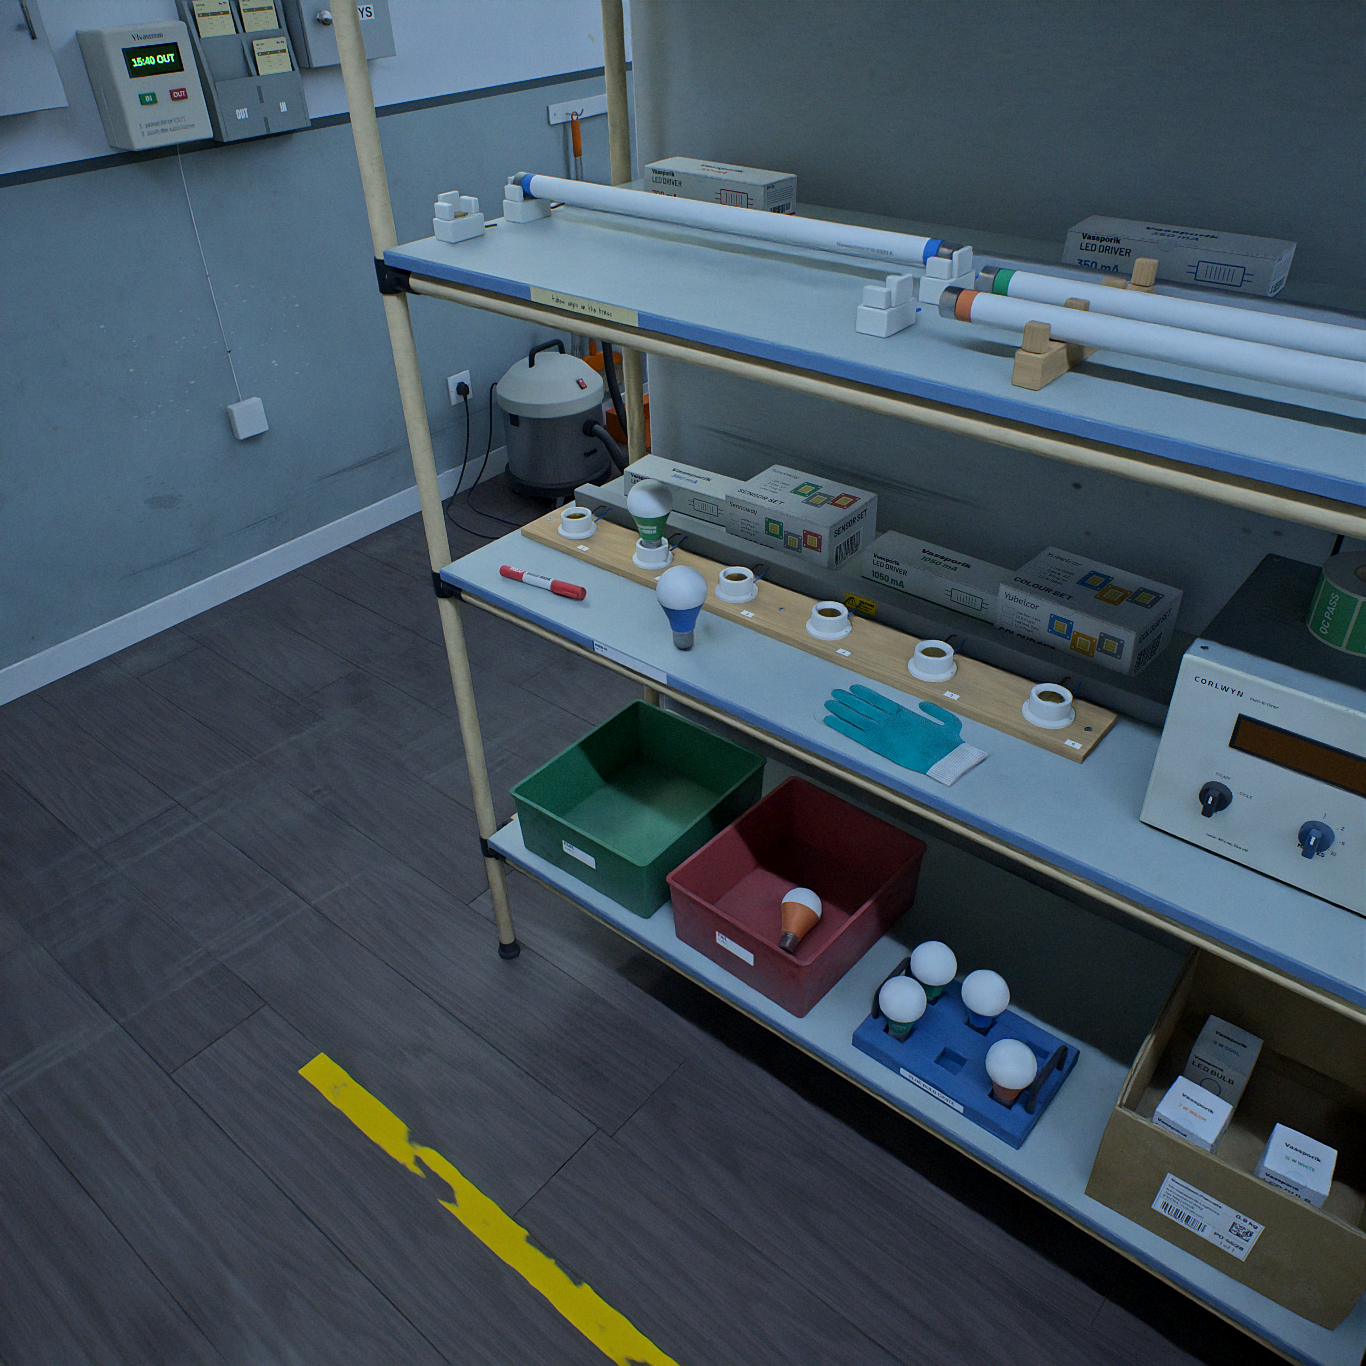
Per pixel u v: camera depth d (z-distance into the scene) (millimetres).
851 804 1703
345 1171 1694
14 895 2184
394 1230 1617
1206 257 1063
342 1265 1578
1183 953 1659
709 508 1624
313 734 2576
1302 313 976
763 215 1183
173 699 2703
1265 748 969
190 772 2476
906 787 1162
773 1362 1459
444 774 2446
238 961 2033
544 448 3328
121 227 2542
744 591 1432
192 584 2991
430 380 3355
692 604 1309
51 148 2381
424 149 3066
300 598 3074
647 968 1994
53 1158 1725
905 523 1623
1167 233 1102
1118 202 1238
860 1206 1627
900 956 1615
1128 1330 1479
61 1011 1953
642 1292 1536
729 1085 1797
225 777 2459
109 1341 1504
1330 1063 1369
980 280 995
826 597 1446
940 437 1520
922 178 1369
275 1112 1779
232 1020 1927
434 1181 1677
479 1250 1590
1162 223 1219
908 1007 1420
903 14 1293
